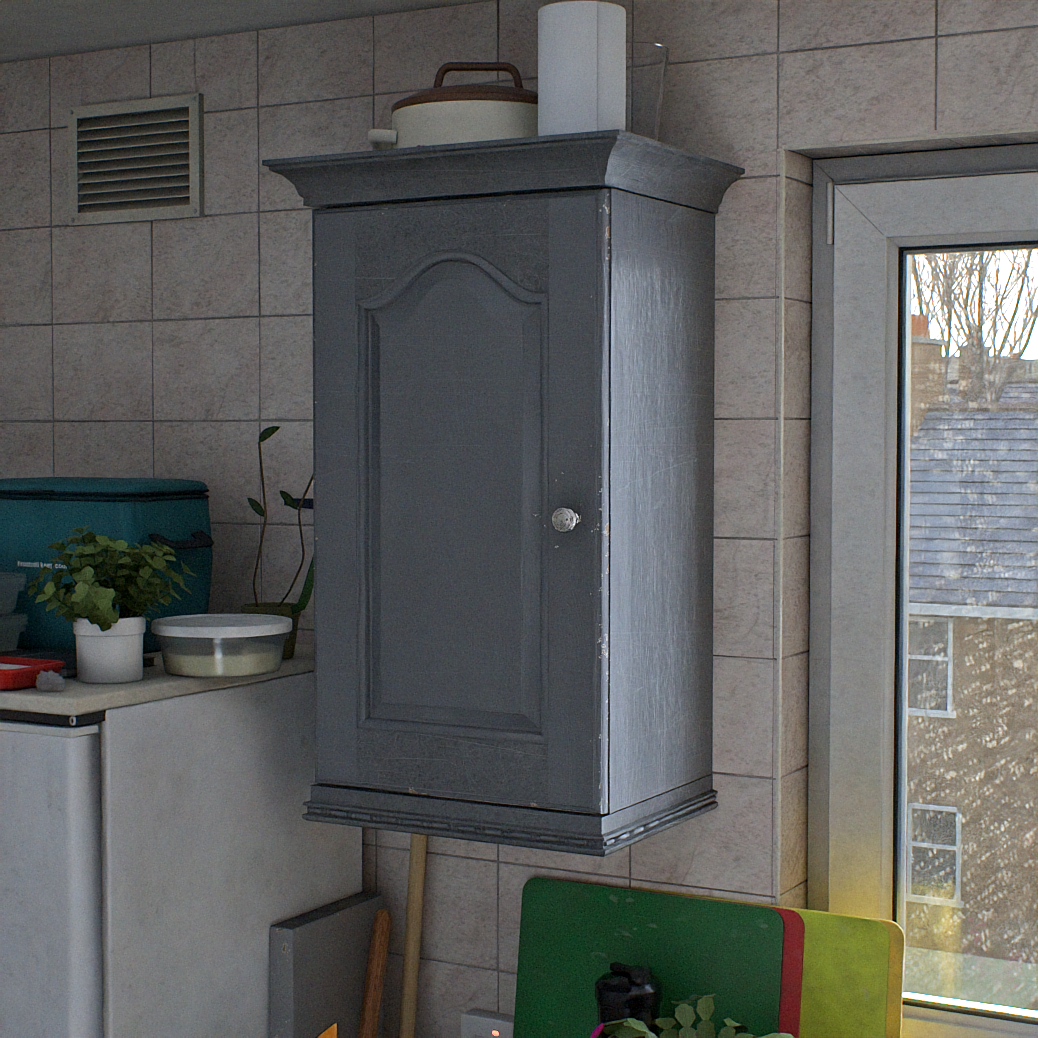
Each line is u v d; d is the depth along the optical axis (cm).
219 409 281.9
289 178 232.6
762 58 237.8
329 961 251.9
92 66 291.3
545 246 217.7
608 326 216.1
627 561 221.4
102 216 289.9
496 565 222.6
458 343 224.0
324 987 251.0
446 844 265.3
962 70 225.5
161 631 233.0
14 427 302.2
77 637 228.2
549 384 218.1
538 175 216.8
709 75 241.4
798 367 243.6
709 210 238.9
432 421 226.2
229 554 282.0
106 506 254.0
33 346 299.5
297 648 264.3
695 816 239.0
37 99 297.0
